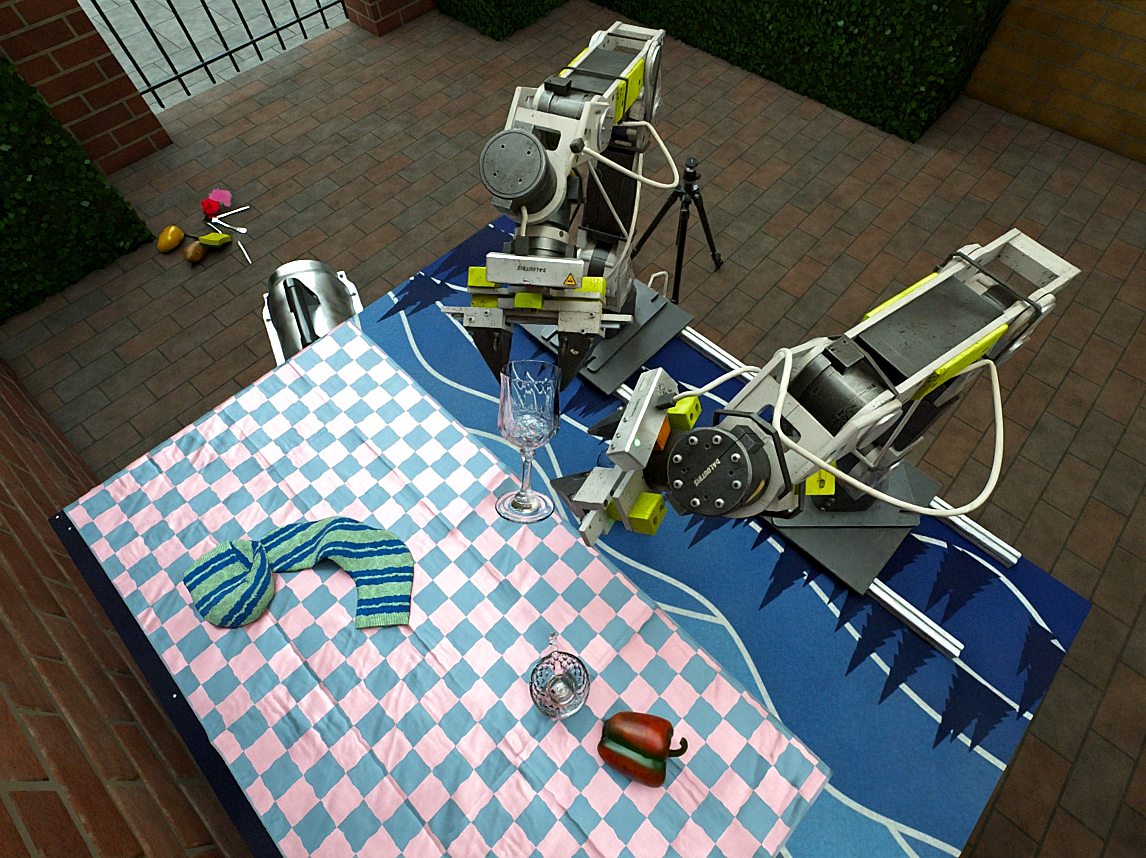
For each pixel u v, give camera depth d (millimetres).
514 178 530
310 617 853
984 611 847
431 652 827
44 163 1932
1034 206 2339
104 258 2214
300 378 1062
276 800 743
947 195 2379
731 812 730
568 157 571
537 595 864
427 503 939
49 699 800
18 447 1459
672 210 2360
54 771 707
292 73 2866
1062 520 1694
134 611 862
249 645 836
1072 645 1528
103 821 703
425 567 887
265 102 2751
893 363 464
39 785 674
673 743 768
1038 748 1414
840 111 2666
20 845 592
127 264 2242
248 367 1998
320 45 2987
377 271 2212
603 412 1021
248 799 744
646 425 491
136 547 910
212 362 2010
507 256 557
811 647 825
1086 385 1920
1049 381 1930
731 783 745
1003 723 777
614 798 739
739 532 910
